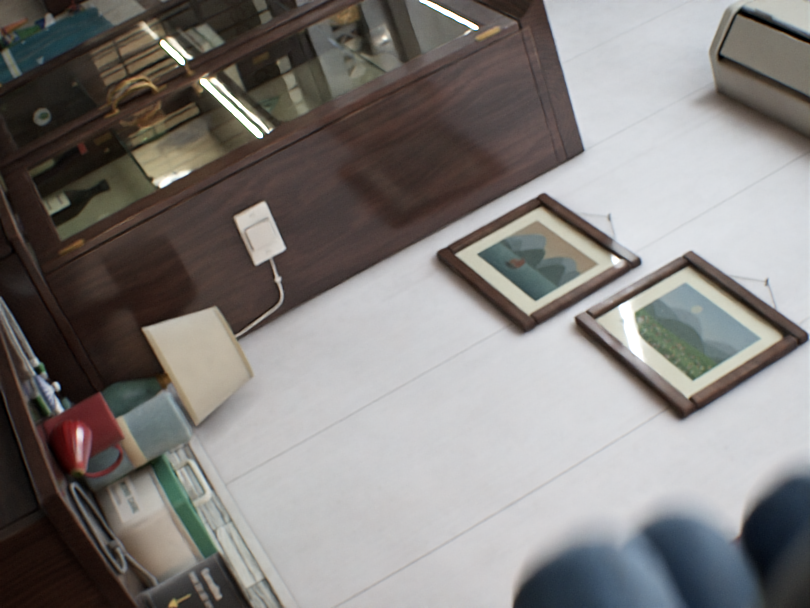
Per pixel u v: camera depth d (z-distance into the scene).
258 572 2.031
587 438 2.063
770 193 2.447
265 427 2.330
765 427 1.958
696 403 2.026
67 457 1.687
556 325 2.320
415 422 2.221
